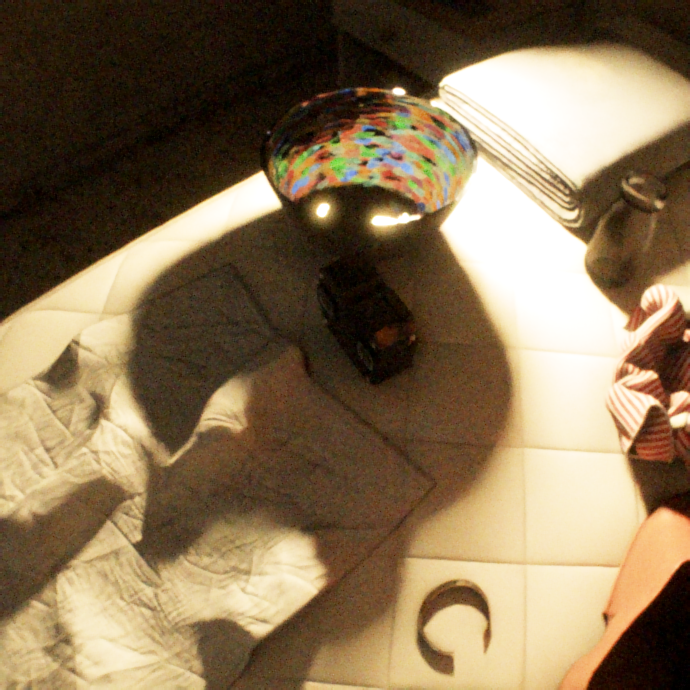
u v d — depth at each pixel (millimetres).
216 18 1580
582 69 811
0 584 500
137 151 1702
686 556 416
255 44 1734
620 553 535
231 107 1814
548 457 589
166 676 470
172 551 530
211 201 787
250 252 725
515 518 555
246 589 497
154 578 516
